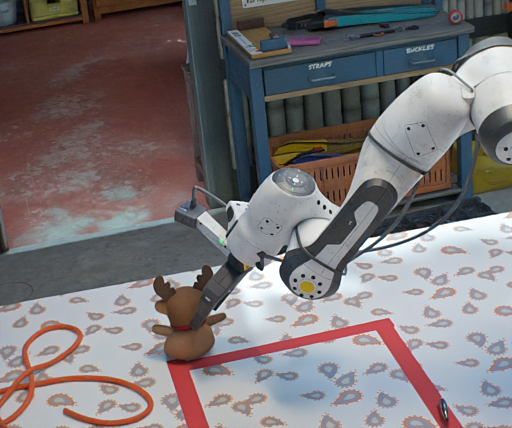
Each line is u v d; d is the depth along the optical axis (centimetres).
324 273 174.0
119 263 452.7
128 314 223.2
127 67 715.6
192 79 476.4
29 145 595.6
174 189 519.5
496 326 205.3
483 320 207.8
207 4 459.1
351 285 225.5
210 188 490.0
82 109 644.1
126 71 707.4
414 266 230.5
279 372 198.2
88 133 604.2
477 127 161.1
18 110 654.5
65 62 741.6
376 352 201.2
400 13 461.8
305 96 487.9
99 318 222.7
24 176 553.7
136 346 211.2
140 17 837.6
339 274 174.2
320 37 441.8
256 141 437.7
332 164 452.0
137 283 235.3
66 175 549.4
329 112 492.9
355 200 167.5
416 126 162.1
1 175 558.2
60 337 217.1
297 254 174.6
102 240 474.9
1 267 459.7
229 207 192.3
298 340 207.6
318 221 180.6
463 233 242.4
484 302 213.9
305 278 174.6
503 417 179.1
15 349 214.3
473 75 163.5
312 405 187.7
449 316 210.4
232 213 190.6
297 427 182.3
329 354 202.1
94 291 233.7
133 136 592.6
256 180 494.6
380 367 196.5
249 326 214.2
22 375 201.0
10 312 228.5
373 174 166.7
